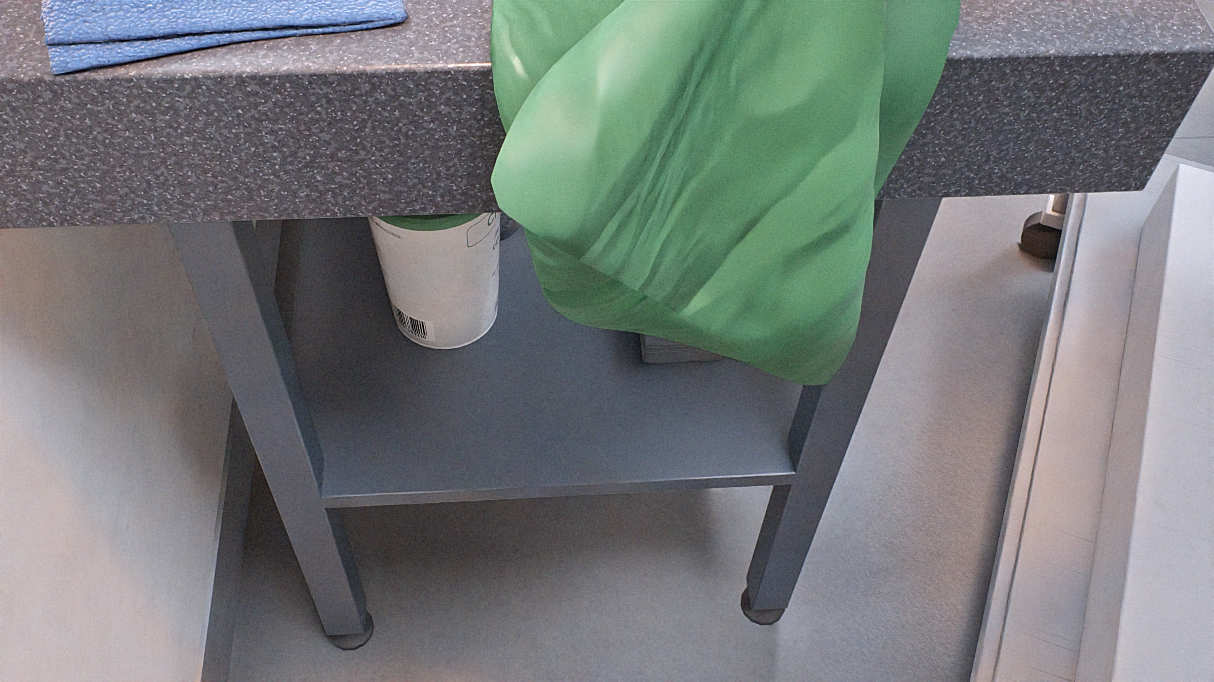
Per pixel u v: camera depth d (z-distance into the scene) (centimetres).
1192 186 126.3
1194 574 98.6
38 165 56.8
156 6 54.1
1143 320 121.0
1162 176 141.5
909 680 125.4
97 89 53.4
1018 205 168.3
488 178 59.9
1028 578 109.0
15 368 75.5
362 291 113.7
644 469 102.9
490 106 56.1
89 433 87.9
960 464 141.9
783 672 125.5
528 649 126.0
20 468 75.6
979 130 59.9
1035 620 106.5
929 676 125.8
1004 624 106.4
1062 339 126.0
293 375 90.0
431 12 56.3
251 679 123.0
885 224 77.4
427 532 133.9
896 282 82.4
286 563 131.0
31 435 77.5
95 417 89.3
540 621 128.0
